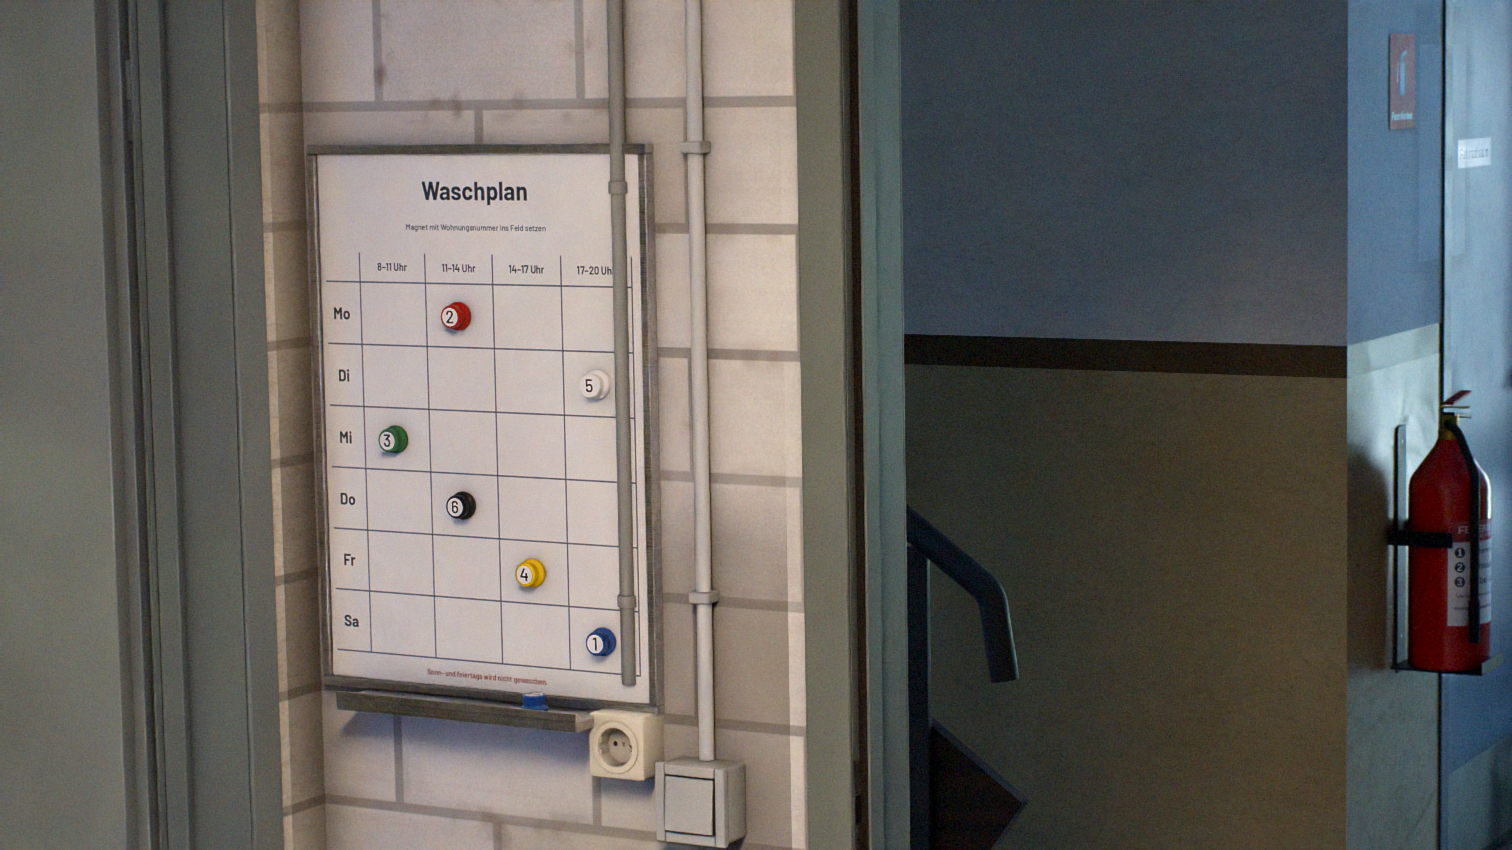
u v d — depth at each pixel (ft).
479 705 10.837
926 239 20.704
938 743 15.313
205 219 10.964
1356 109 19.387
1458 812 22.972
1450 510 19.995
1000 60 20.322
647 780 10.832
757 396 10.473
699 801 10.542
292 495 11.273
